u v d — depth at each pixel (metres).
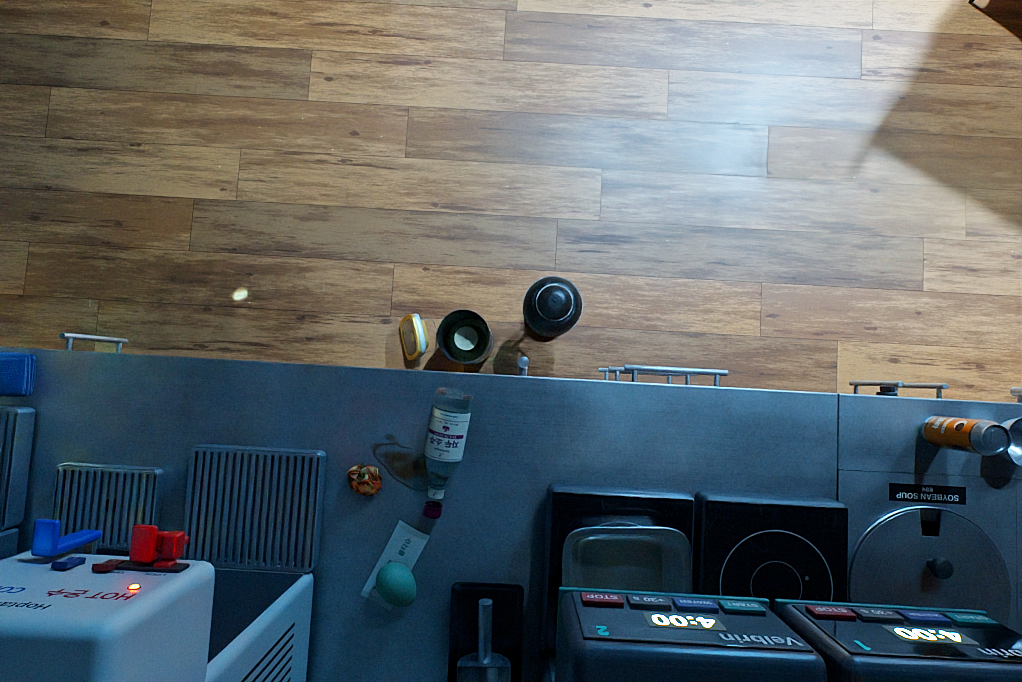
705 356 1.899
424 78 1.966
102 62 1.965
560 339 1.901
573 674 0.521
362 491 0.961
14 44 1.969
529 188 1.939
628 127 1.956
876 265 1.924
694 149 1.951
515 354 1.897
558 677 0.613
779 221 1.934
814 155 1.951
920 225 1.934
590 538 0.905
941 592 0.958
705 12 1.987
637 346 1.900
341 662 0.957
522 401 0.990
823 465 0.984
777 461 0.985
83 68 1.963
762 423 0.989
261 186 1.935
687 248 1.925
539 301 1.562
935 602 0.957
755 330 1.906
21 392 0.963
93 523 0.947
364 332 1.900
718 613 0.603
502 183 1.940
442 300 1.909
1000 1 1.994
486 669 0.950
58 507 0.948
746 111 1.962
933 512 0.974
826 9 1.990
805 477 0.983
